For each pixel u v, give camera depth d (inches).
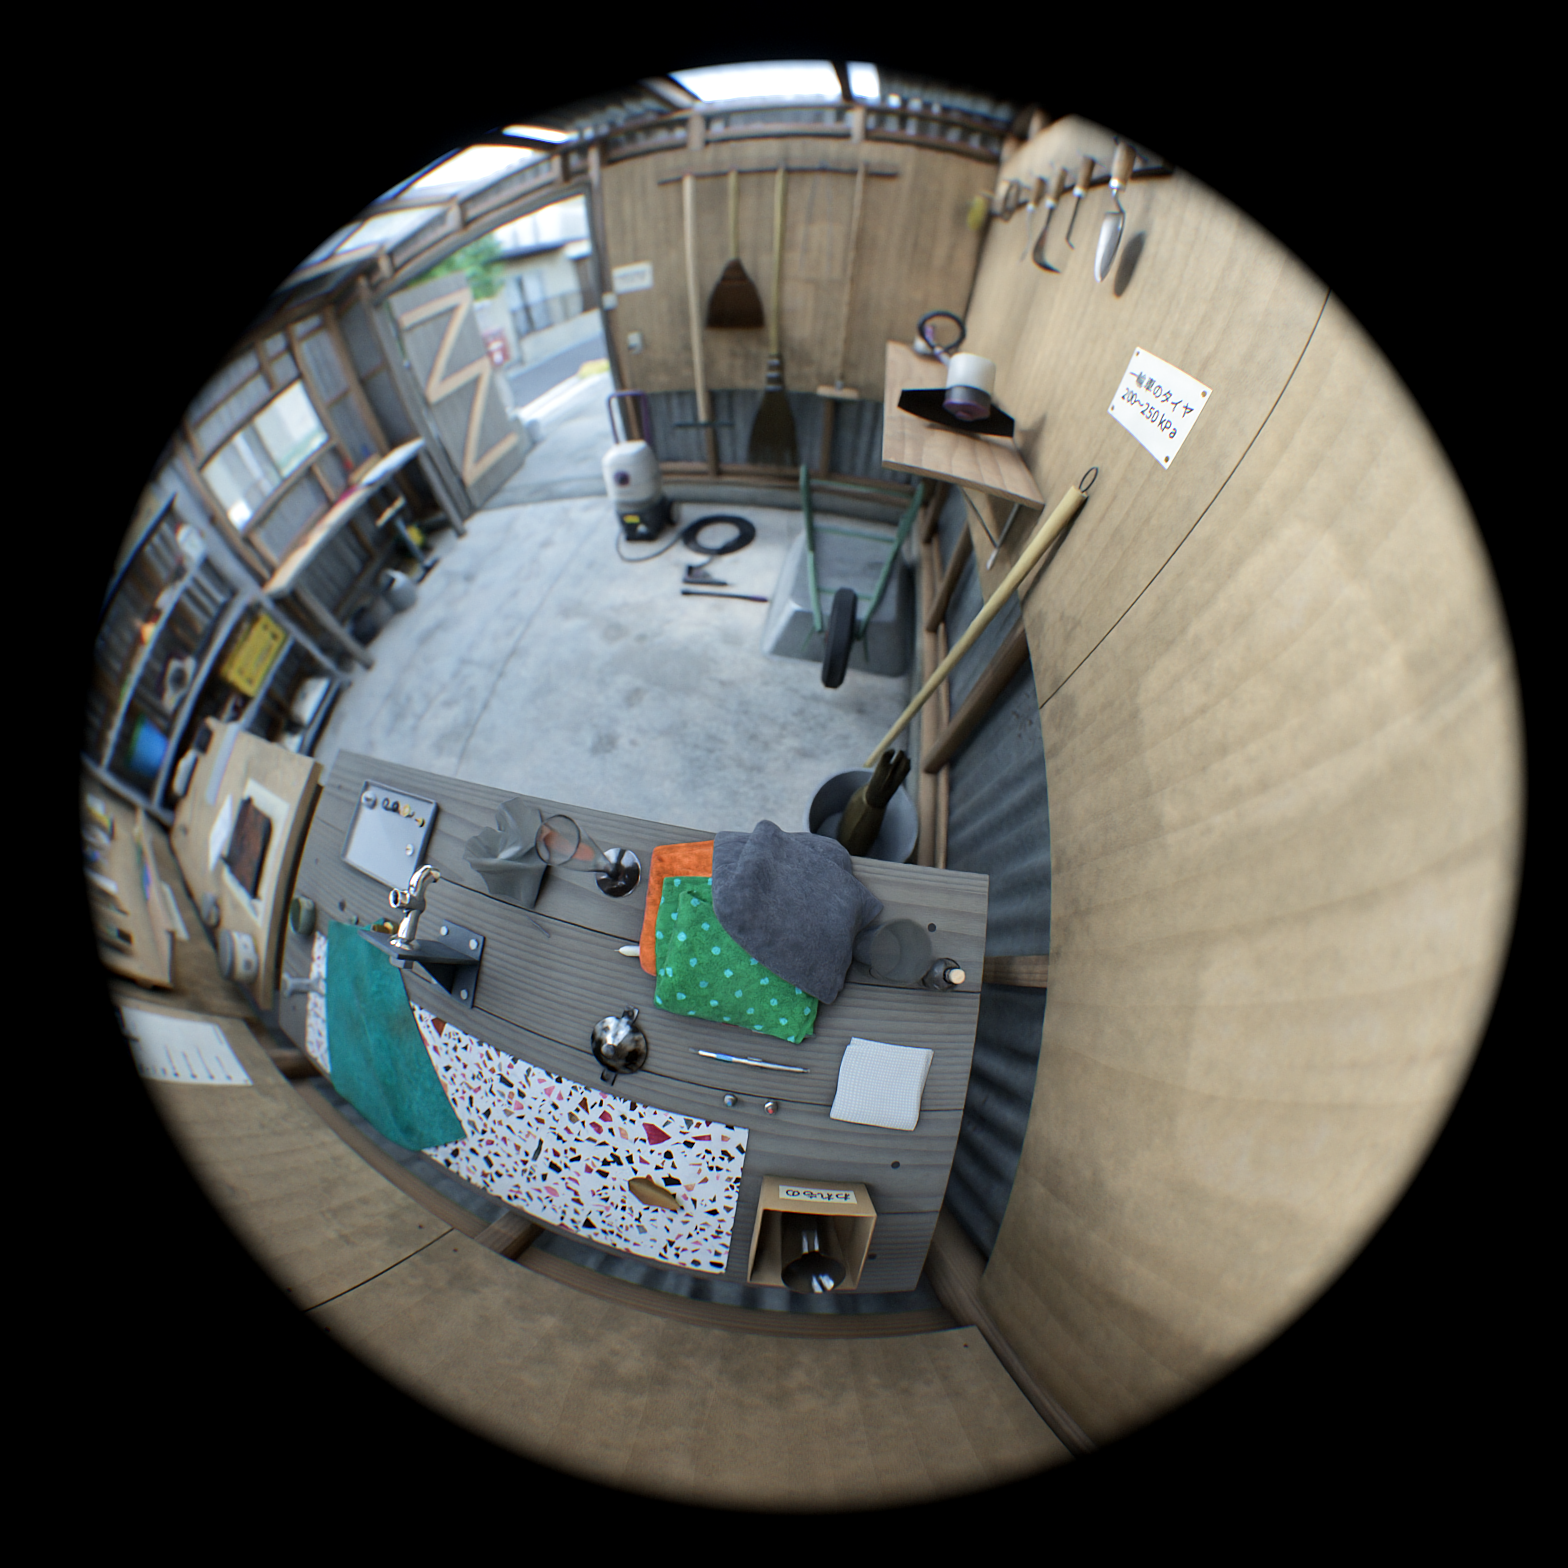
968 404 20.03
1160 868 11.87
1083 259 8.57
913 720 58.41
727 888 16.44
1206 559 9.51
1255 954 6.82
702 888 18.75
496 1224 10.88
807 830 43.52
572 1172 14.07
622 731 58.57
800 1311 12.27
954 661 33.19
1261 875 7.29
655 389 54.79
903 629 63.98
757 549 74.77
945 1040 18.16
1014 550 27.84
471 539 78.21
